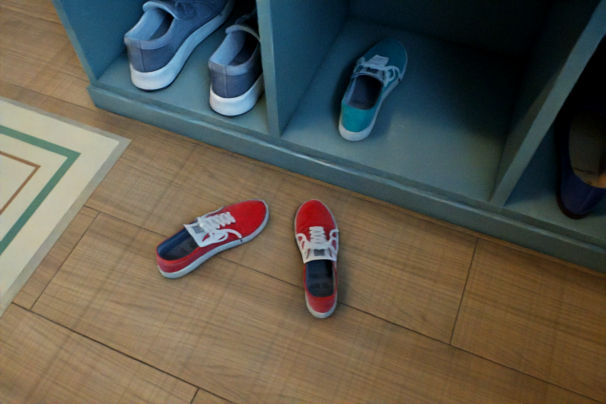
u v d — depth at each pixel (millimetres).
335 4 855
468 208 750
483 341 696
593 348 687
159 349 700
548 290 732
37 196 834
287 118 810
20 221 809
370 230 791
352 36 927
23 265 768
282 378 676
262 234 792
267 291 741
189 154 879
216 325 716
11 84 980
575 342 692
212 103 827
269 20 620
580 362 677
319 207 776
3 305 738
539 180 751
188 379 678
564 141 759
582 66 506
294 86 790
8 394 673
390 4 902
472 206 751
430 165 770
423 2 874
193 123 854
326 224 761
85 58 841
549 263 755
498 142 790
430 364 681
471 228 783
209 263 768
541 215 719
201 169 861
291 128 815
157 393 670
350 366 682
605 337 694
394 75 819
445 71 874
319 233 737
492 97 840
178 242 763
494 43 883
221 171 858
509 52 885
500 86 853
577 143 775
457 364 680
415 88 855
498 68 875
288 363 686
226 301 735
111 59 901
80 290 750
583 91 811
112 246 787
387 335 703
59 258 778
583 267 750
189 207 821
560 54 559
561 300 724
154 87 856
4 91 971
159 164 869
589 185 661
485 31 871
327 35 870
